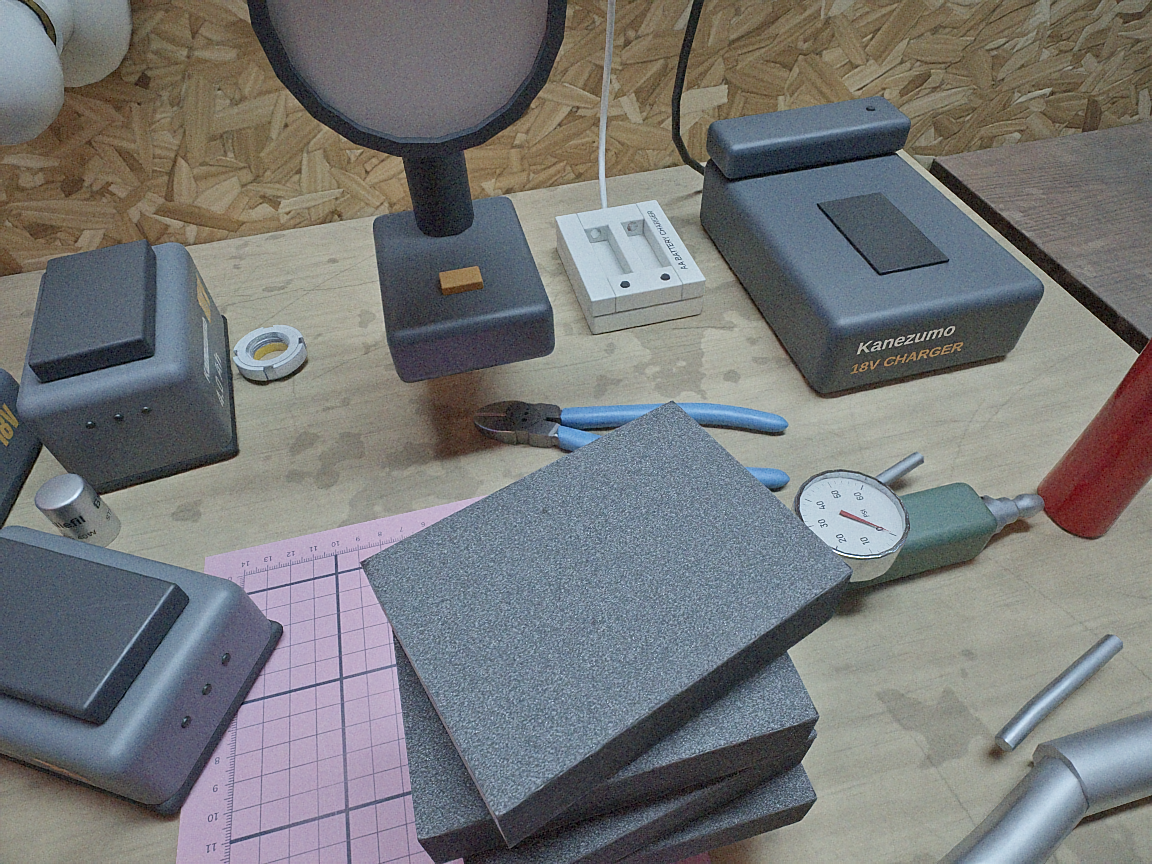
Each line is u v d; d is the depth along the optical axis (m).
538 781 0.145
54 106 0.329
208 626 0.261
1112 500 0.306
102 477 0.353
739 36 0.497
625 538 0.182
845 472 0.299
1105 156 0.601
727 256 0.459
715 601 0.169
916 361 0.382
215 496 0.357
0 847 0.257
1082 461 0.309
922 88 0.562
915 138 0.594
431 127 0.242
